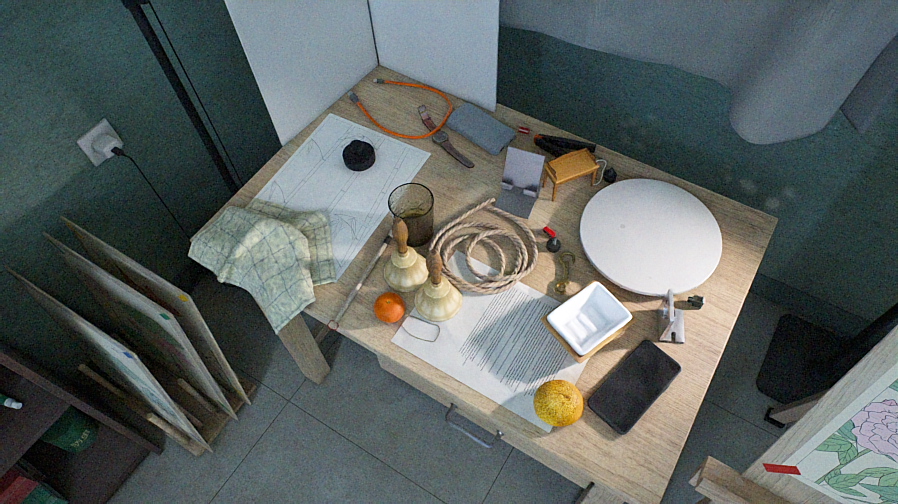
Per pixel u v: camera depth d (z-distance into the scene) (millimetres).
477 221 1143
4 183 1271
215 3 1528
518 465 1613
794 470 827
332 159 1241
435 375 992
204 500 1585
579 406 934
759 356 1759
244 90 1745
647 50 1212
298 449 1648
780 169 1485
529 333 1027
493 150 1225
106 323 1680
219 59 1617
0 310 1389
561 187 1191
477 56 1203
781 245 1667
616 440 930
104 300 1513
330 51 1236
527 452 1132
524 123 1283
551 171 1127
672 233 1097
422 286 1070
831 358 1641
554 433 938
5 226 1313
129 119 1461
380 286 1082
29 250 1386
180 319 1441
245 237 1091
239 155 1845
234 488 1599
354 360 1781
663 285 1041
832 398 717
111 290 1387
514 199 1174
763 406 1682
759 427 1651
